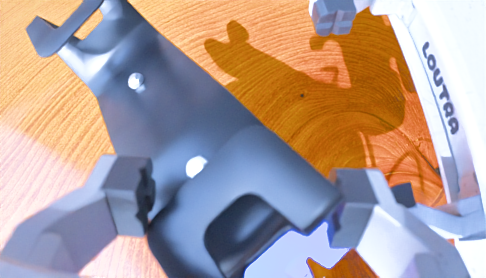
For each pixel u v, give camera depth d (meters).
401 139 0.424
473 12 0.117
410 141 0.425
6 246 0.057
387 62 0.462
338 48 0.458
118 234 0.087
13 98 0.383
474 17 0.116
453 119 0.124
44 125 0.377
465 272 0.056
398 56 0.468
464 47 0.112
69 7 0.434
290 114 0.417
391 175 0.406
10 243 0.058
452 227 0.099
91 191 0.076
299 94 0.427
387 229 0.074
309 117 0.418
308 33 0.460
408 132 0.429
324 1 0.133
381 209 0.075
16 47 0.406
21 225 0.063
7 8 0.425
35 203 0.347
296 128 0.412
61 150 0.371
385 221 0.074
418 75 0.141
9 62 0.398
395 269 0.073
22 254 0.056
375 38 0.473
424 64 0.142
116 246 0.345
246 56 0.436
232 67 0.428
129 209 0.081
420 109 0.444
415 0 0.125
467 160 0.117
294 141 0.406
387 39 0.476
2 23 0.416
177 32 0.437
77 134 0.379
